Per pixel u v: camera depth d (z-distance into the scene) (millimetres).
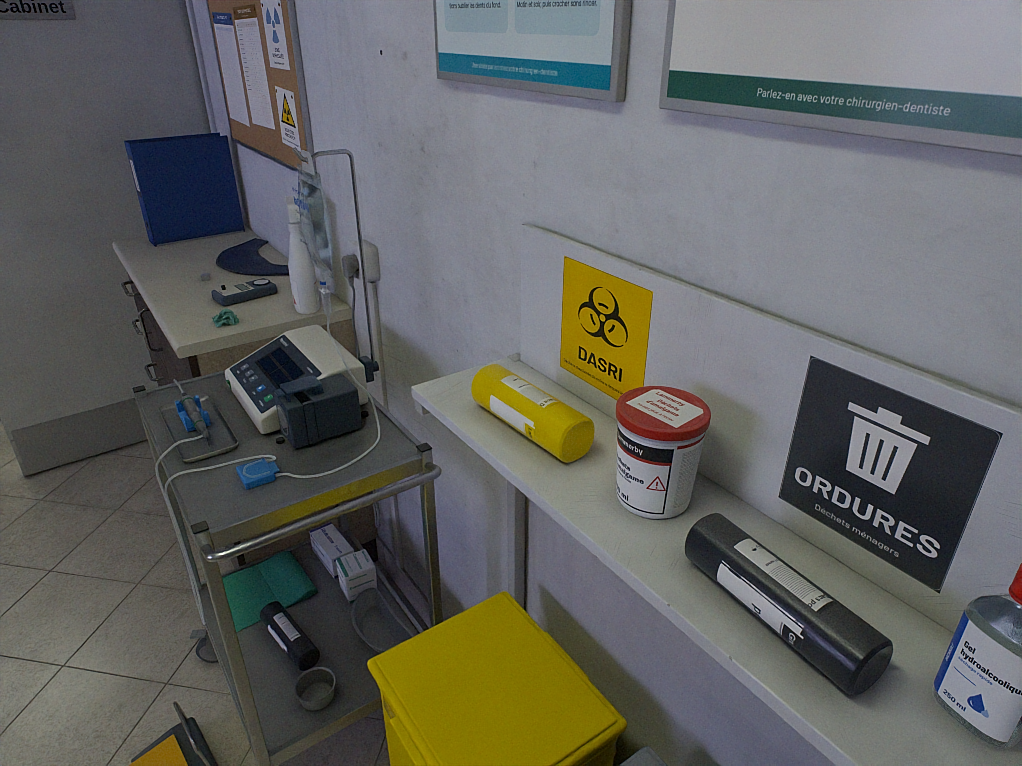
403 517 1858
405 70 1197
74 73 2165
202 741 1565
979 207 524
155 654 1826
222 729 1634
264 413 1284
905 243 576
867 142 580
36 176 2205
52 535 2244
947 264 553
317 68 1518
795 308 680
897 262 586
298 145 1719
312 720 1380
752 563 620
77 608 1967
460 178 1141
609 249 883
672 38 698
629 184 823
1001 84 479
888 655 554
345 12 1330
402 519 1870
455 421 934
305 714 1392
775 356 691
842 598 650
